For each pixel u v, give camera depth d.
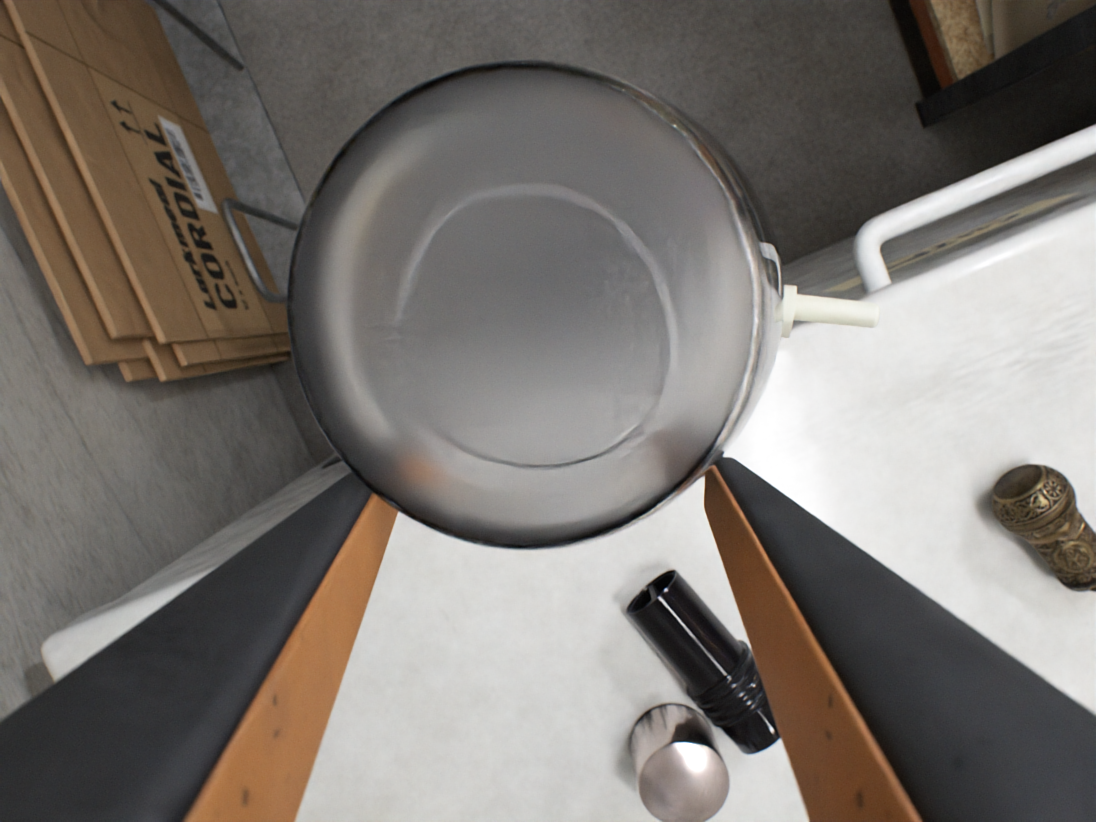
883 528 0.572
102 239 0.904
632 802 0.591
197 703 0.078
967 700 0.077
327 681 0.102
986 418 0.565
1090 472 0.569
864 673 0.083
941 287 0.556
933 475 0.569
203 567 0.605
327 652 0.102
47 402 0.785
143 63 1.203
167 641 0.088
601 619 0.578
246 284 1.254
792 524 0.118
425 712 0.584
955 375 0.562
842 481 0.569
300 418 1.438
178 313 0.976
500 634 0.579
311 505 0.126
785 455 0.567
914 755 0.071
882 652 0.085
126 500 0.847
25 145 0.835
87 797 0.065
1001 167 0.577
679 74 1.383
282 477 1.283
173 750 0.071
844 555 0.108
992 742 0.071
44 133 0.871
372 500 0.130
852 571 0.103
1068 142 0.573
